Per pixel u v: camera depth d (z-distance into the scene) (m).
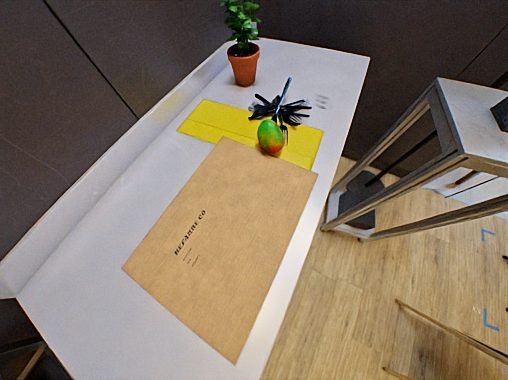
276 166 0.411
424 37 0.707
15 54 0.218
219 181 0.405
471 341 0.573
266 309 0.283
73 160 0.343
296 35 0.969
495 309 0.932
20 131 0.256
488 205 0.486
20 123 0.253
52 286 0.326
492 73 0.667
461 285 1.020
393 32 0.750
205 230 0.352
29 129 0.265
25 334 0.373
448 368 0.840
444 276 1.057
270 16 0.814
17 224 0.296
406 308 1.002
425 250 1.144
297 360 0.942
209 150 0.458
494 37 0.587
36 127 0.272
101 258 0.346
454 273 1.057
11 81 0.226
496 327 0.888
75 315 0.299
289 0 0.847
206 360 0.257
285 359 0.950
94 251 0.354
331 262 1.171
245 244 0.332
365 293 1.065
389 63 0.856
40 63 0.245
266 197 0.375
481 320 0.918
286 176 0.396
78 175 0.363
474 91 0.441
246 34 0.449
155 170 0.442
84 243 0.364
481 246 1.110
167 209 0.382
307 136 0.452
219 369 0.250
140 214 0.386
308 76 0.580
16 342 0.330
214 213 0.368
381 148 0.758
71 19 0.254
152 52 0.397
